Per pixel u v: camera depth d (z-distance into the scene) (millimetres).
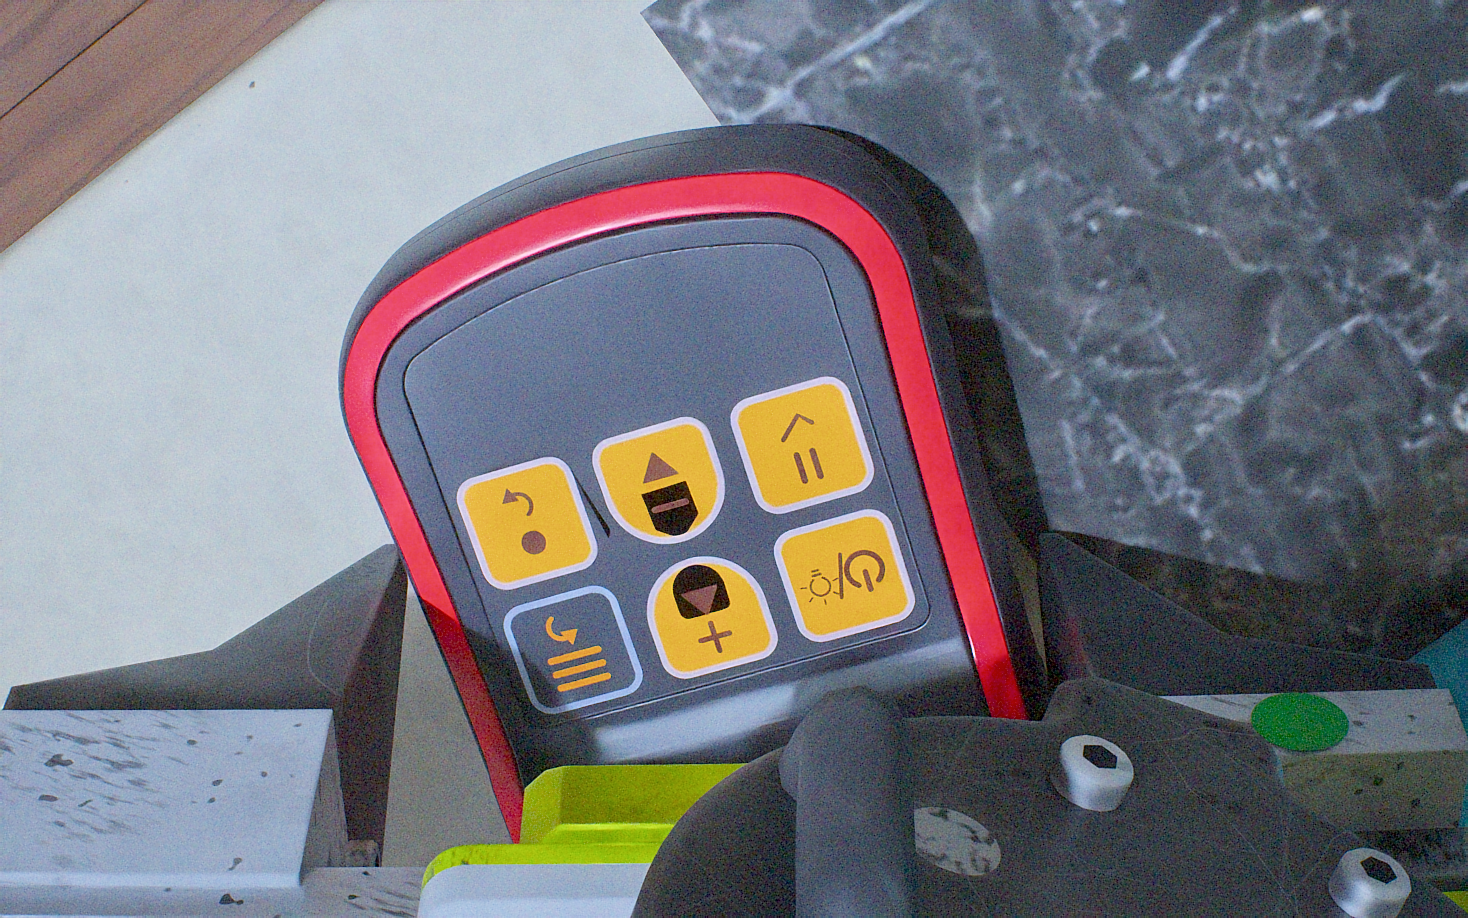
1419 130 324
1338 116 324
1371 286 330
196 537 352
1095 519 342
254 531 351
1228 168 327
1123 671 288
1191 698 279
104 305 343
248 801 266
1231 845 162
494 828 363
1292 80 323
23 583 356
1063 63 324
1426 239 328
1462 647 331
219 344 344
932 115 327
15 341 345
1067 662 309
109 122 1260
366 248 338
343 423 346
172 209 338
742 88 328
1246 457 338
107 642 358
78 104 1258
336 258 339
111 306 343
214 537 352
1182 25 322
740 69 327
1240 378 335
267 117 334
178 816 264
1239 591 344
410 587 352
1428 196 326
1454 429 335
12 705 285
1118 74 324
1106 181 328
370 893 256
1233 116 325
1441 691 278
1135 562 344
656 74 329
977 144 328
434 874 242
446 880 240
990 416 339
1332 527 341
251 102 334
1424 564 341
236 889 257
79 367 346
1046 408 338
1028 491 342
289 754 273
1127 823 160
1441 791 272
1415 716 275
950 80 326
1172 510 341
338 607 315
